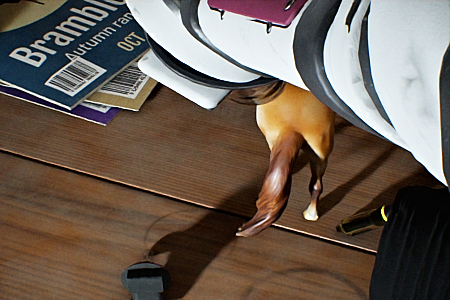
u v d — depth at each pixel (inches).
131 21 36.50
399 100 6.49
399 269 23.98
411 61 6.34
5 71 35.14
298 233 30.99
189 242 30.71
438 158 6.57
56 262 30.35
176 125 34.00
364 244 30.43
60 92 34.29
